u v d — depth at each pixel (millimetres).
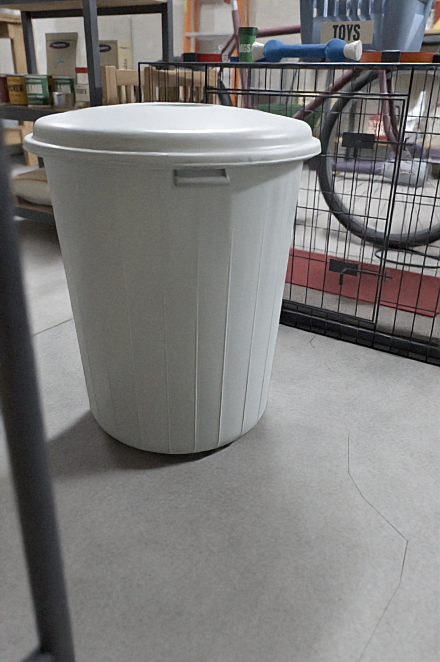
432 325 1237
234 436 944
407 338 1326
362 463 937
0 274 286
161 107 783
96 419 978
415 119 3513
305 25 1465
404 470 923
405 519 820
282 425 1035
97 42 1691
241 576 721
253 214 761
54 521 366
